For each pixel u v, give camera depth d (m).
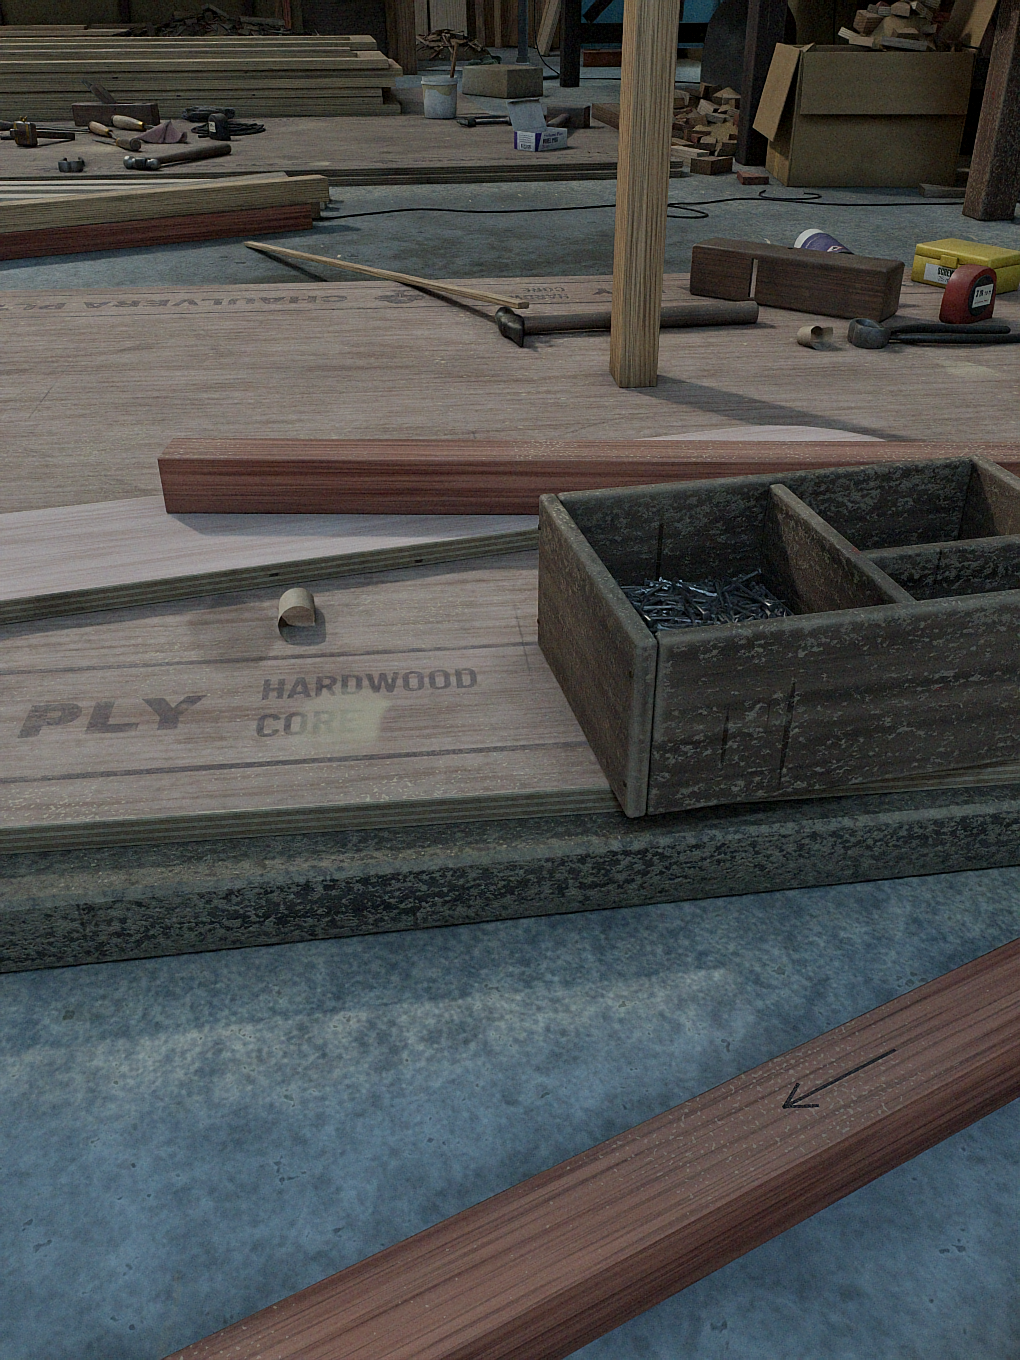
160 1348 0.436
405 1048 0.557
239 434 1.104
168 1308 0.449
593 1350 0.435
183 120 3.718
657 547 0.731
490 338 1.394
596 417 1.147
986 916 0.635
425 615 0.794
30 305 1.531
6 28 7.354
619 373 1.220
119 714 0.688
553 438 1.095
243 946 0.613
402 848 0.610
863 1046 0.501
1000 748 0.638
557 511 0.681
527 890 0.620
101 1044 0.559
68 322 1.458
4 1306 0.450
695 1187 0.443
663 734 0.578
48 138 3.210
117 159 2.943
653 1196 0.440
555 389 1.224
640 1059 0.552
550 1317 0.413
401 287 1.620
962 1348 0.436
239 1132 0.517
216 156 2.991
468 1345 0.394
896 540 0.771
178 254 2.126
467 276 1.972
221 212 2.242
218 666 0.735
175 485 0.885
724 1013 0.576
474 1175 0.498
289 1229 0.477
